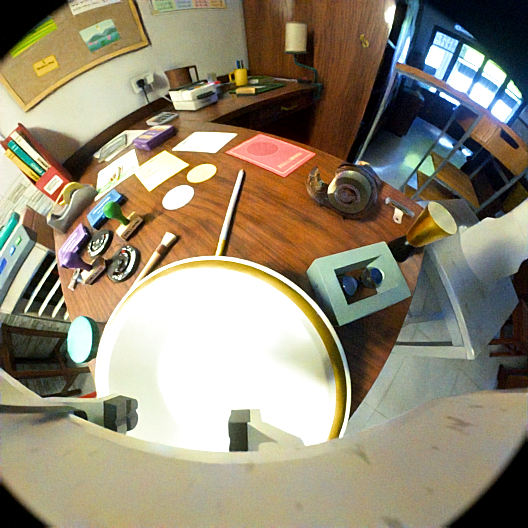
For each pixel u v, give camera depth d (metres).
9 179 0.249
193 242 0.216
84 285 0.213
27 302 0.379
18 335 0.491
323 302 0.153
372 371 0.134
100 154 0.426
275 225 0.213
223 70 0.632
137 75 0.395
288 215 0.218
